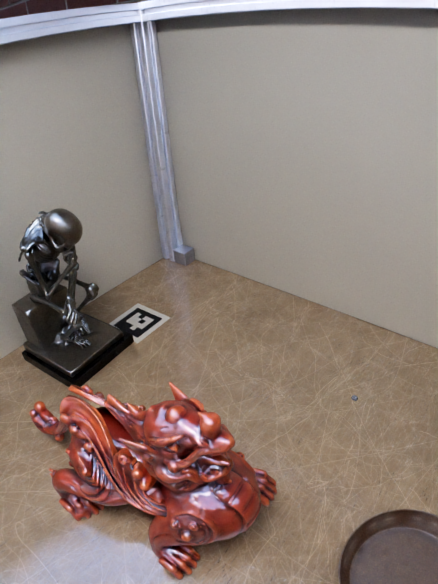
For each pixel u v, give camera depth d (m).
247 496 0.474
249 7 0.659
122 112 0.910
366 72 0.632
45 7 1.139
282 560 0.498
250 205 0.929
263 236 0.947
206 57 0.812
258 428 0.681
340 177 0.758
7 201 0.778
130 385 0.784
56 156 0.827
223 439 0.423
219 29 0.760
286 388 0.746
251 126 0.828
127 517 0.567
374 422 0.663
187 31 0.807
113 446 0.519
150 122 0.957
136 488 0.501
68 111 0.812
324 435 0.655
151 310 0.969
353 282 0.848
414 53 0.568
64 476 0.554
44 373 0.825
